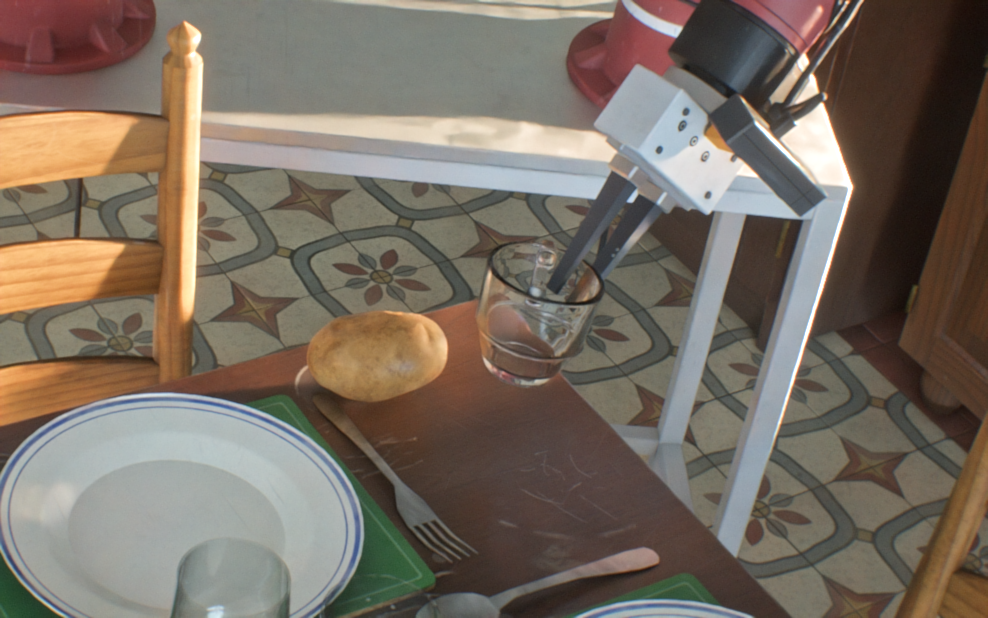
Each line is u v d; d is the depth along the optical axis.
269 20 2.060
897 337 3.081
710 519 2.715
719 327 3.047
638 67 1.527
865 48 2.738
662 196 1.557
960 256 2.767
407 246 3.110
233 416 1.550
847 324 3.080
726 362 2.983
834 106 2.773
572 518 1.546
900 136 2.888
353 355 1.581
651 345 2.993
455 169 1.937
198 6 2.065
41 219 3.052
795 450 2.846
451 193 3.233
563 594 1.482
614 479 1.586
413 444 1.590
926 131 2.914
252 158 1.927
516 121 1.969
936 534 1.775
